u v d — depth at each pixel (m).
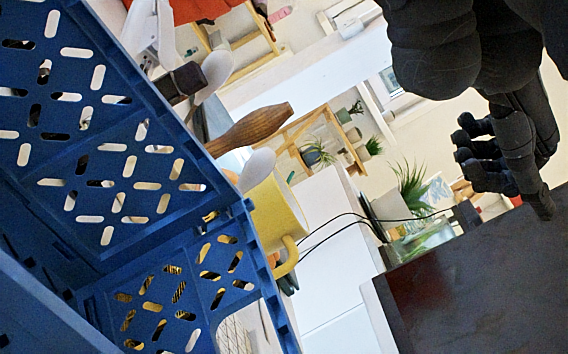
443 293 1.068
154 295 0.621
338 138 6.073
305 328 3.374
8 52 0.518
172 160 0.600
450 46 0.134
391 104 6.218
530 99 0.640
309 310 3.434
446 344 1.003
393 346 1.039
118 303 0.630
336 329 3.345
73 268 0.631
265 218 1.017
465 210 3.467
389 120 6.096
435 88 0.137
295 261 1.012
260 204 1.018
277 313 0.581
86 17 0.519
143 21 1.083
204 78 0.881
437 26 0.134
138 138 1.043
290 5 5.687
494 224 1.122
